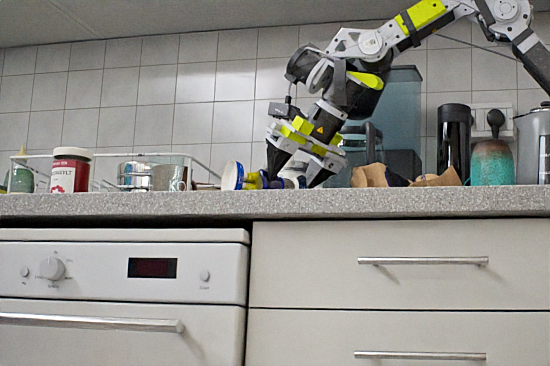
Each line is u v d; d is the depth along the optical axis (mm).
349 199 1588
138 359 1651
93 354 1678
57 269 1705
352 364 1570
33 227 1895
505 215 1544
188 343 1631
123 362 1658
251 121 2343
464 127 1884
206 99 2391
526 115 1883
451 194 1540
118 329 1613
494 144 1730
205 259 1649
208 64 2409
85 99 2494
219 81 2391
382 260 1547
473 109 2132
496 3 1679
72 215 1737
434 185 1666
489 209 1517
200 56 2421
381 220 1607
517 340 1500
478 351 1515
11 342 1731
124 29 2441
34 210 1759
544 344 1486
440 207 1541
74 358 1687
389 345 1559
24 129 2531
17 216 1780
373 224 1609
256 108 2346
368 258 1555
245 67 2378
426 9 1714
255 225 1670
